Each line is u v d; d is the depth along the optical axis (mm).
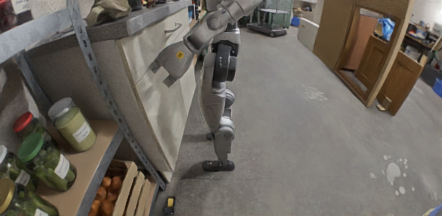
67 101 331
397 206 574
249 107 1383
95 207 496
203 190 826
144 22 399
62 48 337
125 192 490
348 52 1767
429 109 1275
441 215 380
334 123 1203
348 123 1194
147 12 410
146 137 579
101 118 523
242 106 1394
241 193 811
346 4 1484
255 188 831
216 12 327
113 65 384
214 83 563
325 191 773
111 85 427
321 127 1176
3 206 95
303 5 3866
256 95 1518
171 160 732
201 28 344
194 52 371
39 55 340
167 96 699
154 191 688
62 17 219
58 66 375
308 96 1506
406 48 2433
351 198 707
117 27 319
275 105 1401
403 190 638
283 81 1724
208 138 1102
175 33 770
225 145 743
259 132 1161
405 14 734
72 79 409
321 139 1082
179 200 774
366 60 1591
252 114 1314
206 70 493
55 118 289
